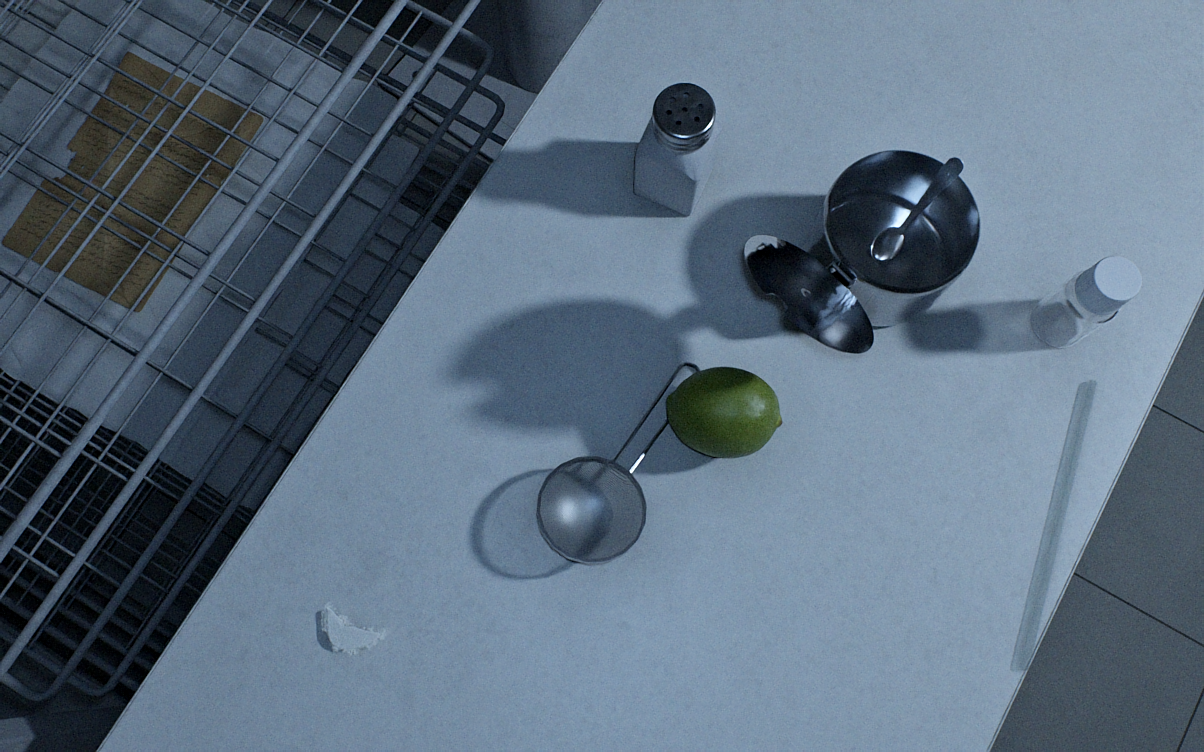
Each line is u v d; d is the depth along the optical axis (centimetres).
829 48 73.9
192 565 82.9
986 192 71.0
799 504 65.7
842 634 63.7
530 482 66.2
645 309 69.1
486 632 63.8
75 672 131.3
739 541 65.2
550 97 73.1
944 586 64.4
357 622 64.0
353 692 63.0
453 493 66.0
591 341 68.5
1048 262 69.7
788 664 63.3
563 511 65.7
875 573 64.6
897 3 74.8
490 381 67.9
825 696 62.8
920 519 65.4
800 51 73.9
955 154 71.8
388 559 65.0
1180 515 151.3
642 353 68.3
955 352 68.2
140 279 88.8
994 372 67.8
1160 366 67.9
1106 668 146.0
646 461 66.5
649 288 69.4
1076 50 73.7
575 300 69.2
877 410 67.2
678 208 69.9
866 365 68.0
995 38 74.0
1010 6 74.7
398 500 65.9
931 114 72.5
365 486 66.2
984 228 70.4
